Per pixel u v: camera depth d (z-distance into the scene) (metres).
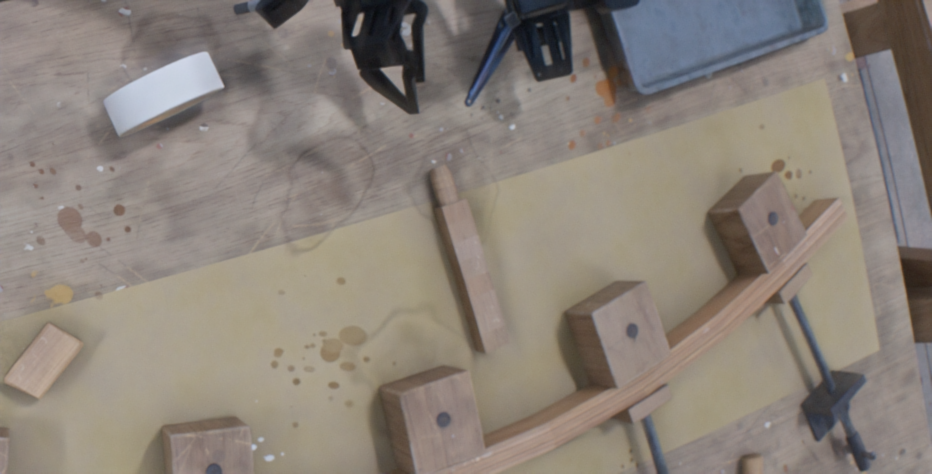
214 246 1.211
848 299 1.207
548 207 1.213
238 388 1.203
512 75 1.222
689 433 1.198
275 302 1.208
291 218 1.213
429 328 1.206
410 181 1.215
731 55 1.214
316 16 1.225
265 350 1.205
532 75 1.222
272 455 1.198
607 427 1.199
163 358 1.204
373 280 1.209
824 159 1.217
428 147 1.218
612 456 1.197
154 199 1.214
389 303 1.208
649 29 1.224
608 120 1.220
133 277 1.210
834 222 1.158
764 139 1.218
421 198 1.214
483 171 1.216
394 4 1.005
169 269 1.210
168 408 1.201
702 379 1.202
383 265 1.210
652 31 1.224
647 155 1.217
